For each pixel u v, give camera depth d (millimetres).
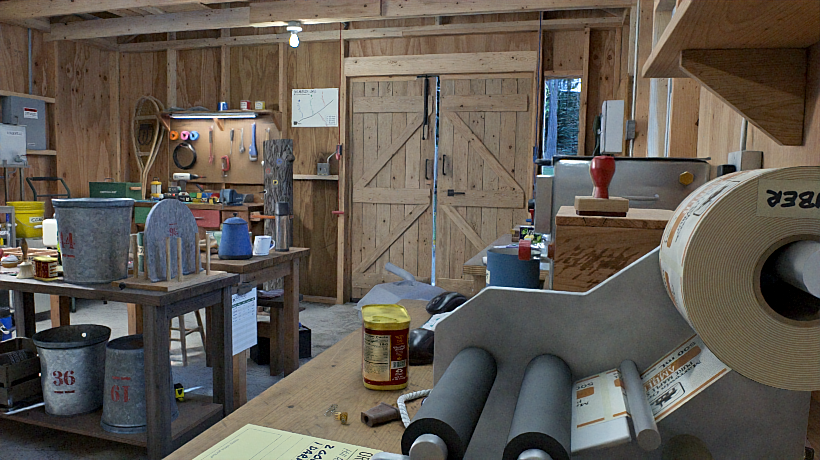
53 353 2243
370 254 5174
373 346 671
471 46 4775
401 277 4646
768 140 896
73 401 2294
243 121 5313
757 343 294
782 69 755
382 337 669
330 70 5136
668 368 364
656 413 322
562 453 281
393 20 4938
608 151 3702
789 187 283
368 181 5120
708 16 628
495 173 4806
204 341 3656
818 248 257
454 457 296
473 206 4882
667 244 359
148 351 2065
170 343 3710
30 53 4727
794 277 268
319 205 5278
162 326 2073
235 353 2602
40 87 4907
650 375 377
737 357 297
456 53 4726
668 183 1077
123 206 2220
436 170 8643
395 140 5018
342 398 651
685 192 1070
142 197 5603
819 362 286
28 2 4138
